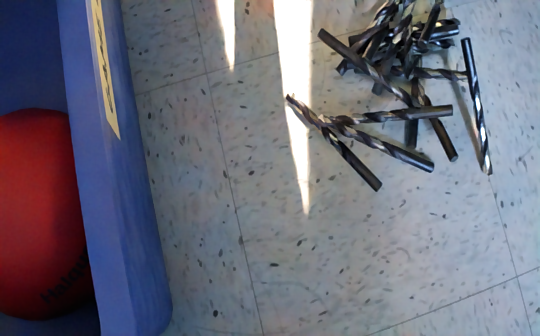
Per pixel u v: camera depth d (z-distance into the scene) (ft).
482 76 1.950
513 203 1.839
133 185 1.396
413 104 1.806
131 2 2.010
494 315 1.748
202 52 1.961
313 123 1.867
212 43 1.969
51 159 1.301
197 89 1.927
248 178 1.854
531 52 1.978
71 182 1.315
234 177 1.854
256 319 1.745
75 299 1.396
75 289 1.366
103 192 0.804
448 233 1.813
